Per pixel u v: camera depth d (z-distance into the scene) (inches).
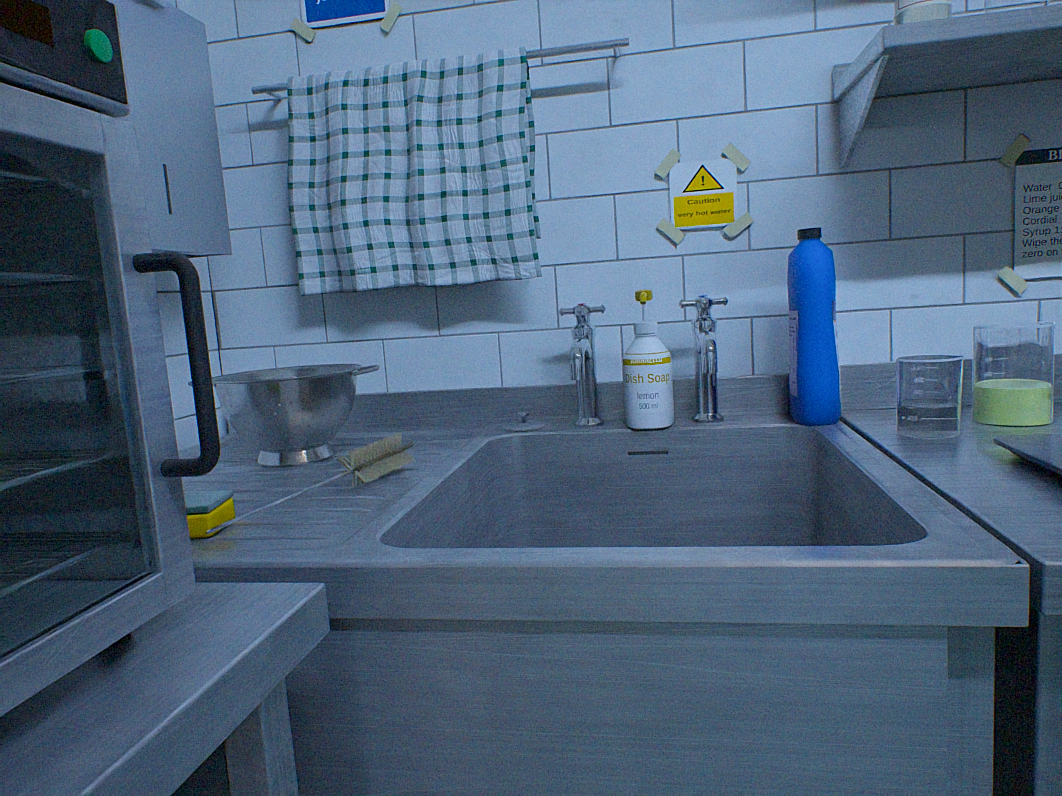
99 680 17.09
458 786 24.50
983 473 29.05
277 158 49.85
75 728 15.12
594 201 46.65
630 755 23.28
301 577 24.15
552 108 46.29
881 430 38.22
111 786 13.61
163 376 18.97
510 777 24.12
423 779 24.69
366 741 24.87
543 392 47.47
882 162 43.44
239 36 49.13
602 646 22.93
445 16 46.64
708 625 22.25
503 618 23.12
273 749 21.40
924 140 42.90
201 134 42.84
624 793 23.49
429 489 32.86
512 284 48.31
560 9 45.36
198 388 18.20
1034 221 42.29
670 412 43.00
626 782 23.43
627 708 23.07
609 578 22.33
